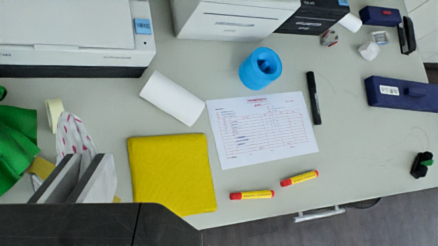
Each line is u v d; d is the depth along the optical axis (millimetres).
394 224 1925
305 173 832
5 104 635
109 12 619
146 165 698
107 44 604
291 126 860
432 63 2263
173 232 138
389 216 1925
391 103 972
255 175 793
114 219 136
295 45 931
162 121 740
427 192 2079
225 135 786
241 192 758
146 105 735
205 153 754
